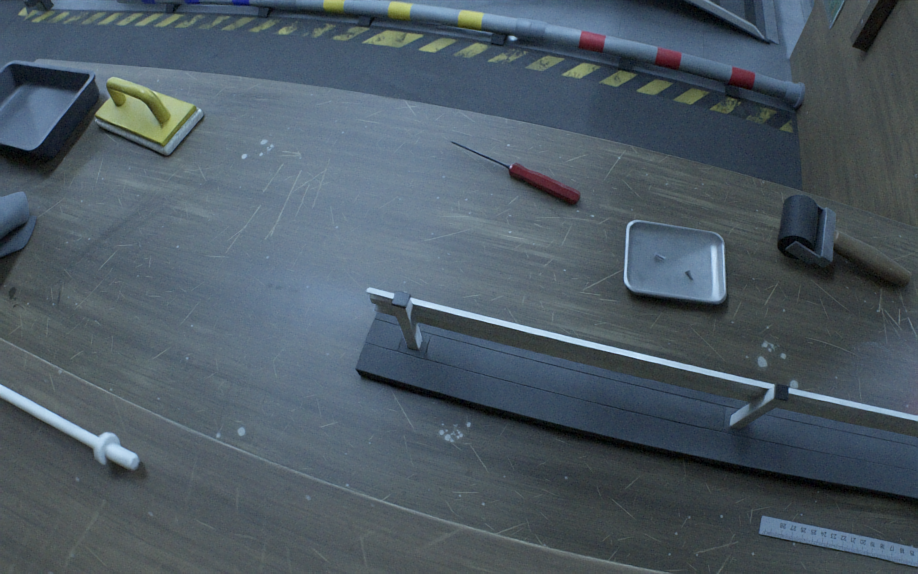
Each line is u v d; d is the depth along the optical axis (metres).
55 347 0.484
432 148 0.581
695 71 1.688
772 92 1.647
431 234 0.532
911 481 0.391
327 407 0.457
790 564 0.382
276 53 1.841
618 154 0.572
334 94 0.623
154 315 0.499
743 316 0.485
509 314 0.493
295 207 0.551
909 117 0.954
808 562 0.381
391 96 1.713
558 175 0.561
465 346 0.465
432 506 0.419
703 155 1.583
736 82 1.667
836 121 1.333
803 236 0.480
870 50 1.158
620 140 1.611
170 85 0.649
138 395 0.462
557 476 0.427
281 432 0.447
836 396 0.445
